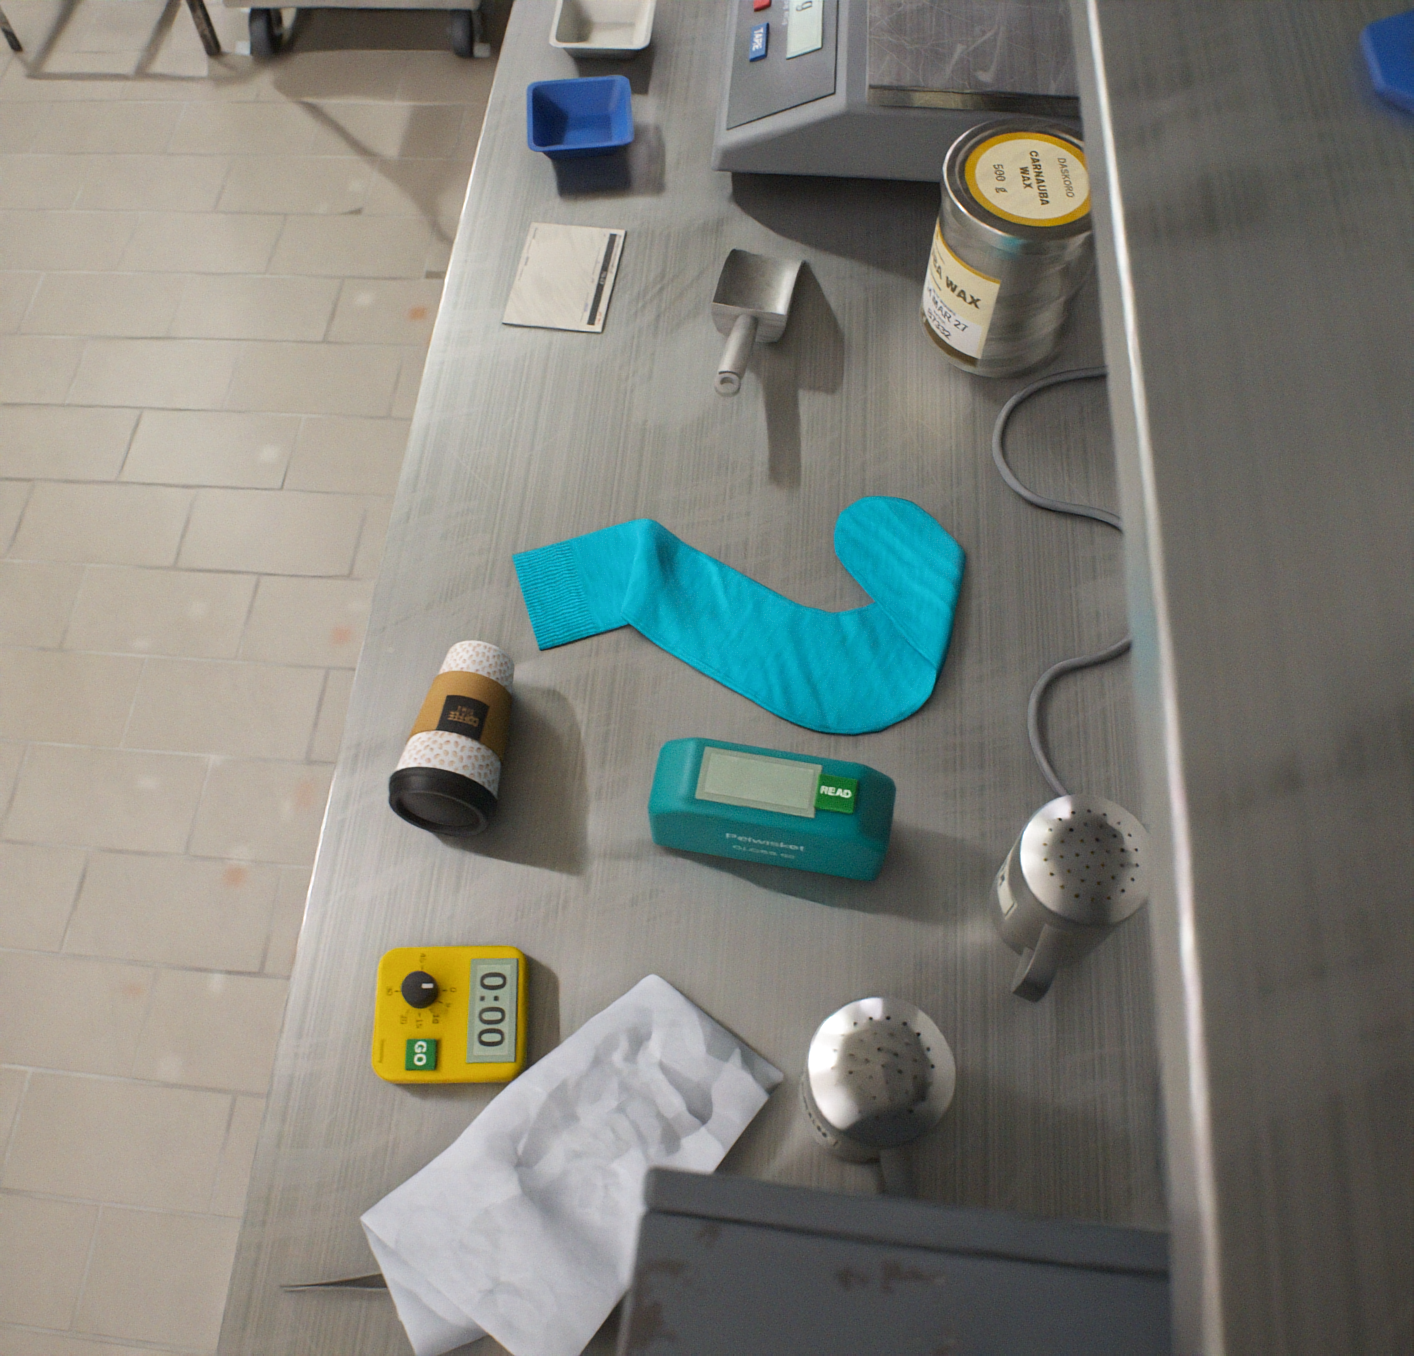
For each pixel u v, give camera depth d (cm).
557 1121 65.9
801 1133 67.9
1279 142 35.9
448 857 75.3
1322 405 31.6
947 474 86.5
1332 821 26.7
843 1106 59.6
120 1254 148.5
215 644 185.4
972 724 78.3
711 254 96.0
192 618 187.4
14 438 203.6
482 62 241.2
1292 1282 22.8
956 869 74.2
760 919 73.2
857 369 90.7
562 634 81.5
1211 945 25.6
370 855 75.5
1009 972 71.5
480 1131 65.9
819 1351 31.4
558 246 96.5
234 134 234.3
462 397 90.5
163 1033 160.3
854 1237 32.7
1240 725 27.8
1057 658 80.1
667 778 70.0
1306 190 35.0
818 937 72.7
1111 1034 69.7
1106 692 79.0
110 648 185.6
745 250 96.1
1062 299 83.8
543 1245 63.2
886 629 81.1
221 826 172.7
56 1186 152.1
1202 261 33.9
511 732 78.8
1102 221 36.0
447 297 94.8
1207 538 29.9
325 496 196.5
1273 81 37.1
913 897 73.5
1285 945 25.6
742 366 86.6
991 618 81.5
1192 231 34.4
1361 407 31.6
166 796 174.9
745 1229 32.7
